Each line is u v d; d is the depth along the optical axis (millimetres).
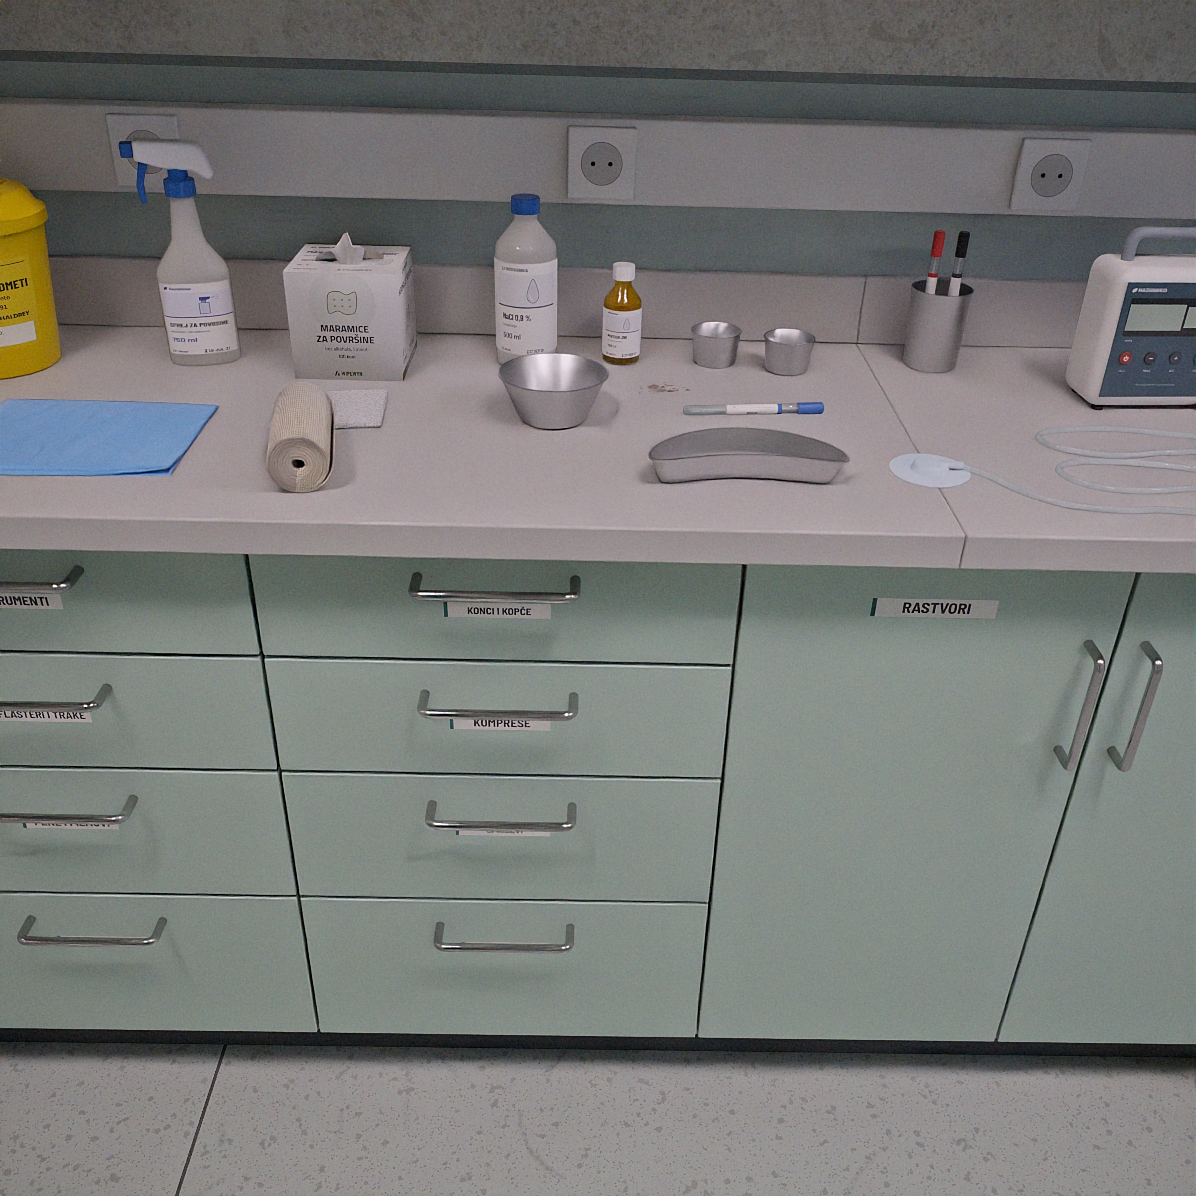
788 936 1448
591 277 1523
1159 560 1117
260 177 1429
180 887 1401
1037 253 1527
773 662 1234
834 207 1450
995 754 1300
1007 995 1506
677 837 1362
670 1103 1592
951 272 1539
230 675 1240
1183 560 1117
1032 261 1532
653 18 1382
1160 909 1426
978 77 1416
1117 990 1502
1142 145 1414
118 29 1386
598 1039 1650
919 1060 1661
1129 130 1421
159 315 1547
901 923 1437
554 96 1426
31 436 1237
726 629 1212
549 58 1404
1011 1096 1615
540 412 1270
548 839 1363
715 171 1427
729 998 1507
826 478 1178
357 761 1301
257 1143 1526
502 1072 1627
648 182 1434
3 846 1365
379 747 1291
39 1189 1464
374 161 1420
